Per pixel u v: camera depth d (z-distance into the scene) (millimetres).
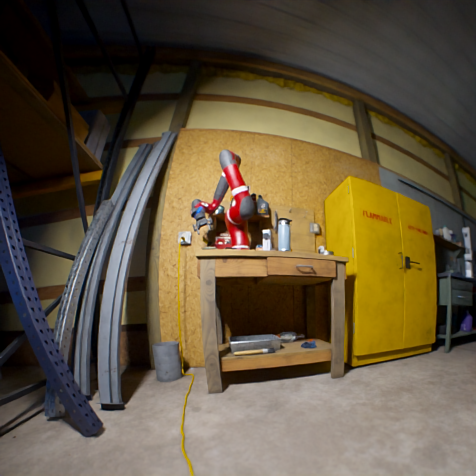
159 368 1233
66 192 1075
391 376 1353
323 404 1011
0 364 348
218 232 1551
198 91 1360
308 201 1813
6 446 290
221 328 1593
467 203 3108
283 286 1813
